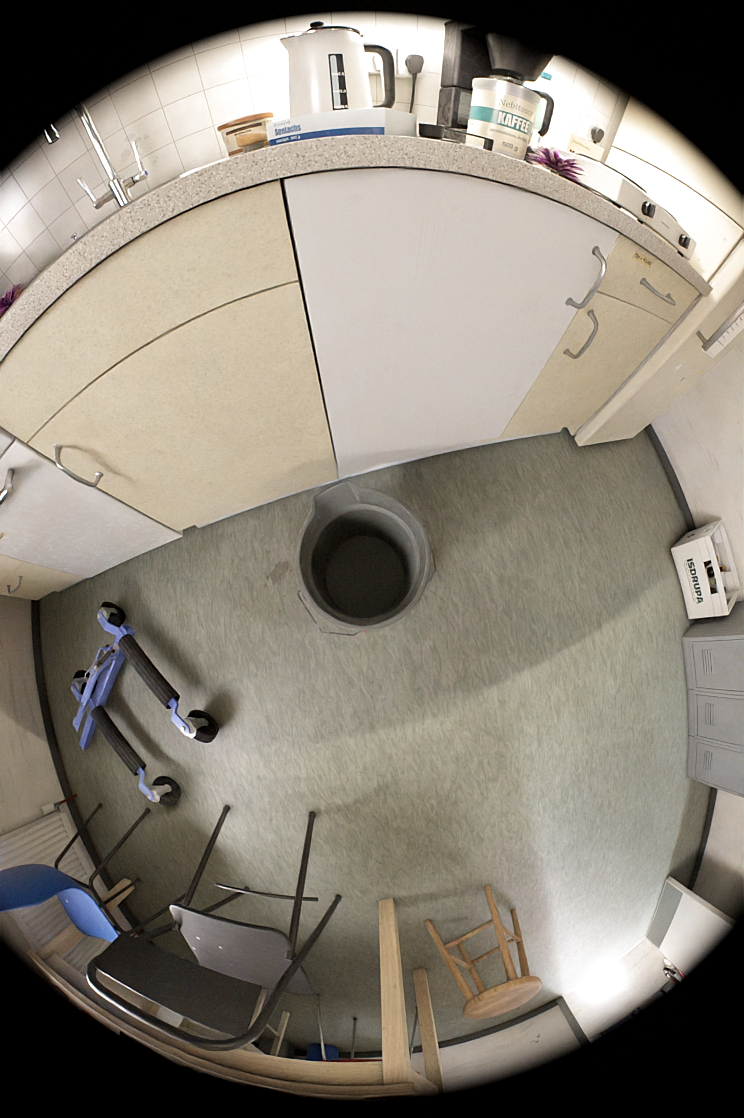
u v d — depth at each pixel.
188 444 0.496
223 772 0.769
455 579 0.906
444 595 0.895
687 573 0.792
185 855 0.660
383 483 0.988
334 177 0.146
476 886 0.618
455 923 0.562
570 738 0.753
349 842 0.704
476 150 0.103
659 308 0.284
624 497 0.960
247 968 0.224
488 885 0.610
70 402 0.260
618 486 0.973
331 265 0.263
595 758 0.718
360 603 0.891
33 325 0.123
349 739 0.800
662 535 0.912
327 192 0.164
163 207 0.108
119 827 0.663
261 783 0.763
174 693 0.747
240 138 0.117
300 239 0.217
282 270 0.252
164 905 0.549
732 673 0.451
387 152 0.115
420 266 0.284
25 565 0.526
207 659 0.864
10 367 0.136
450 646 0.858
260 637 0.880
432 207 0.193
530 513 0.950
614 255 0.205
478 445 1.015
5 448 0.218
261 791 0.755
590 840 0.611
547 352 0.484
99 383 0.270
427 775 0.761
